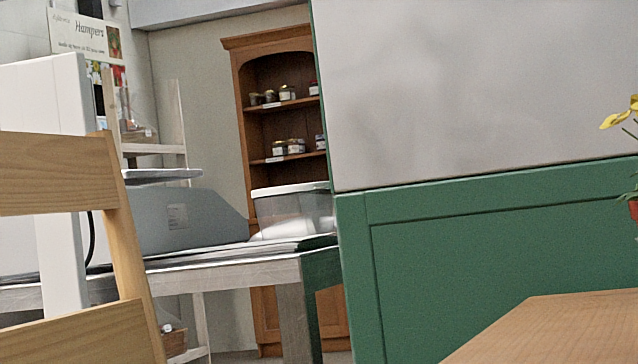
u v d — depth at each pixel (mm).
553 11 1109
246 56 7091
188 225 1538
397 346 1166
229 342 7552
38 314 1878
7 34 6155
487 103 1131
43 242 1267
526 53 1118
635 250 1087
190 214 1549
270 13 7431
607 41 1092
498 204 1128
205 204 1599
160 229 1460
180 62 7653
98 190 905
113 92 6120
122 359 867
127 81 7368
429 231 1154
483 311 1136
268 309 6917
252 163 7113
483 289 1136
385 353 1170
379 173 1169
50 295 1264
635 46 1083
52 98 1261
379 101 1168
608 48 1092
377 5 1168
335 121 1184
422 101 1153
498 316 1131
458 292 1145
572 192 1104
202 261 1302
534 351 669
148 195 1441
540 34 1113
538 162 1115
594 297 935
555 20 1108
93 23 6711
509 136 1124
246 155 7093
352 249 1180
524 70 1118
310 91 7007
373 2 1169
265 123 7431
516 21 1121
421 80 1153
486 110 1131
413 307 1160
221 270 1254
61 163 860
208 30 7581
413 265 1160
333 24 1184
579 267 1104
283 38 6995
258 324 6937
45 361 765
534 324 800
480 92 1133
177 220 1508
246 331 7510
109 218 933
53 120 1261
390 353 1169
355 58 1176
